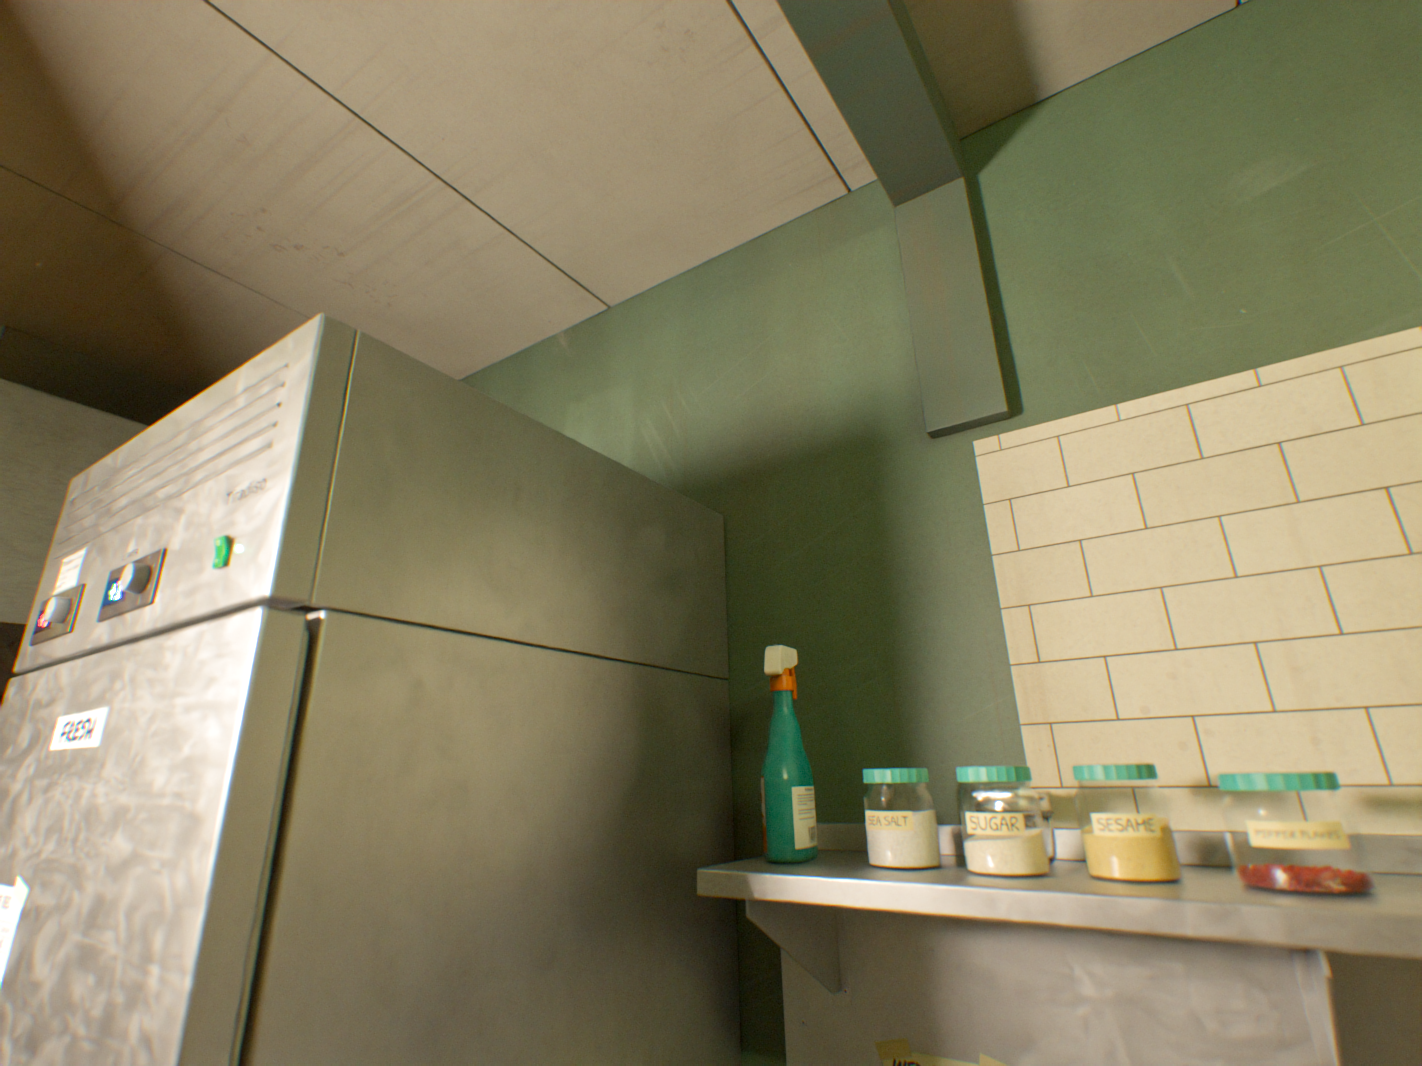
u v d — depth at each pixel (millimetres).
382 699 675
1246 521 846
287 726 603
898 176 1162
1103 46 1064
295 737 616
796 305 1326
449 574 767
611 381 1566
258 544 646
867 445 1162
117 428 1669
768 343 1339
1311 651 781
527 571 862
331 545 665
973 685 970
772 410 1292
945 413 1068
